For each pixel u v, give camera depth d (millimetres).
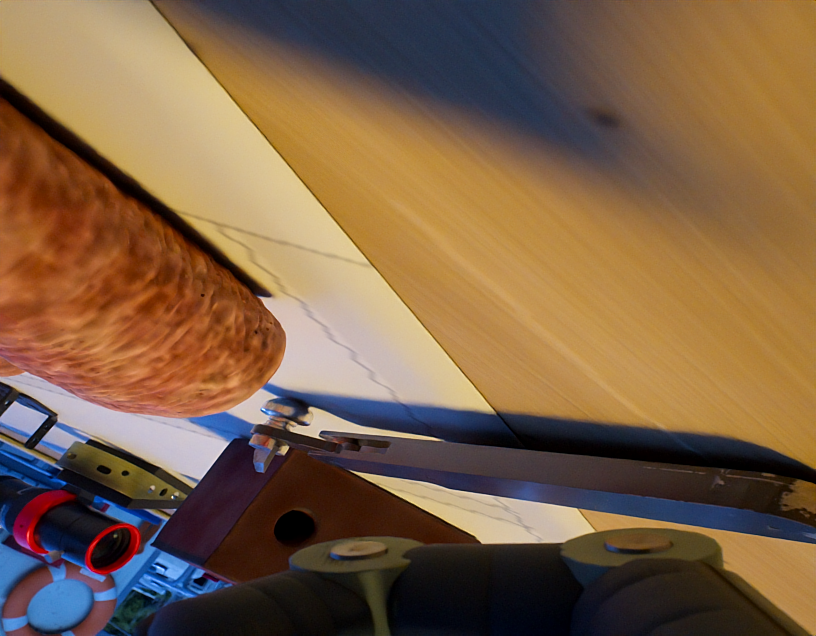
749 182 109
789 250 117
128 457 696
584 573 101
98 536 849
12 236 164
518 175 127
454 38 107
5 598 7664
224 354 199
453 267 163
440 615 103
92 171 180
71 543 855
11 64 161
